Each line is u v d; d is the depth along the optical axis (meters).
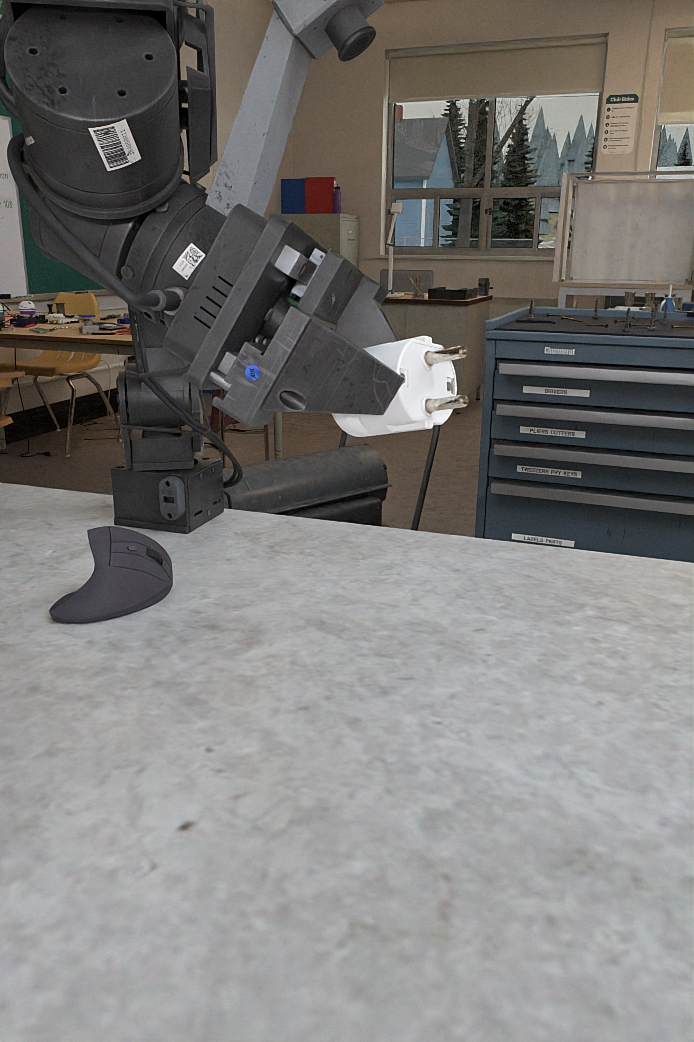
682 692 0.608
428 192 7.315
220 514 1.000
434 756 0.529
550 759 0.527
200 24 0.367
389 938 0.389
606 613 0.738
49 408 4.886
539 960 0.378
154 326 0.865
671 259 5.967
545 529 1.626
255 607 0.744
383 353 0.333
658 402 1.484
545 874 0.430
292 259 0.310
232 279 0.317
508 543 0.911
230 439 4.825
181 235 0.332
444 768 0.517
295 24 0.312
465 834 0.459
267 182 0.350
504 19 6.600
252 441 4.781
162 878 0.425
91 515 0.991
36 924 0.395
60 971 0.370
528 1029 0.345
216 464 0.972
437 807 0.481
